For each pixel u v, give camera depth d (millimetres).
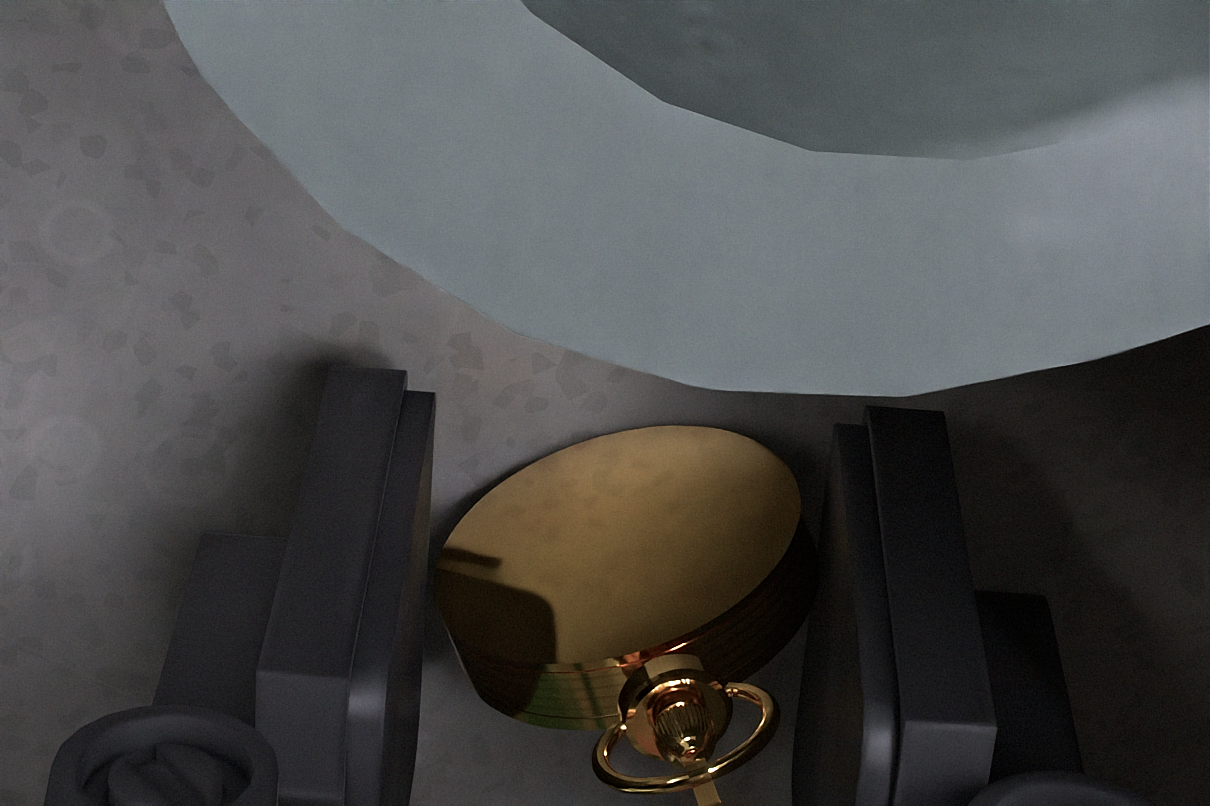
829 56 95
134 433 199
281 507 205
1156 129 92
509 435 205
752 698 181
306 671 158
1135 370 213
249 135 190
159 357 197
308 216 194
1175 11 95
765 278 92
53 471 200
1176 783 235
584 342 92
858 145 91
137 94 187
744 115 90
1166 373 214
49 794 150
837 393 95
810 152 90
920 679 162
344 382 188
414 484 179
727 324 92
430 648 213
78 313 194
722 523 191
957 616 168
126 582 205
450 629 192
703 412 208
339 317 198
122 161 189
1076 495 218
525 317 91
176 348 197
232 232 193
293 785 161
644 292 91
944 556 174
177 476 202
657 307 92
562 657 186
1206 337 213
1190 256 95
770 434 210
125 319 195
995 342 95
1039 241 93
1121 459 217
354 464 178
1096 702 229
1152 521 221
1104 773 233
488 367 202
